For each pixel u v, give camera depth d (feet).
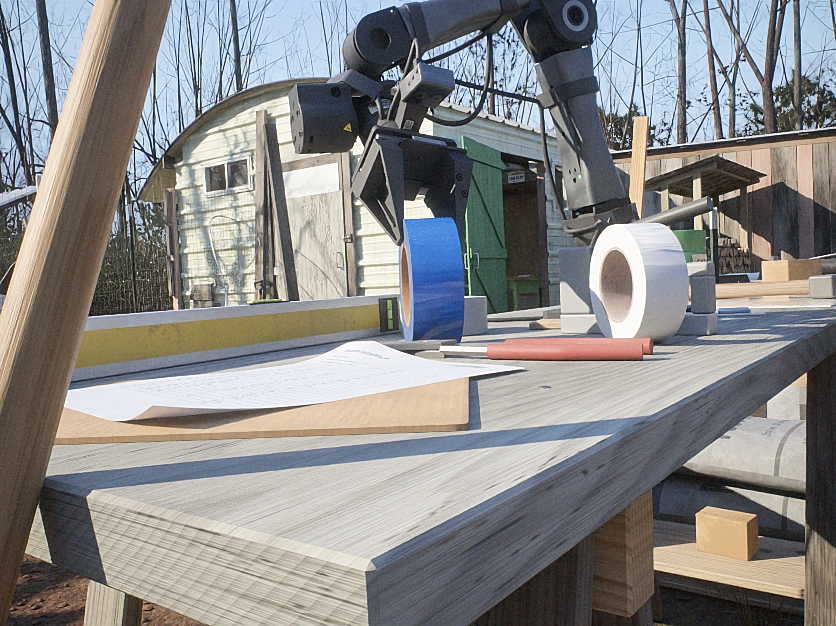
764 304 3.881
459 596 0.703
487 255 21.661
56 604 6.517
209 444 1.097
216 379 1.789
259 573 0.688
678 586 6.167
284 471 0.915
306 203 23.403
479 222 21.290
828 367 4.219
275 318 2.596
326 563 0.632
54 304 0.908
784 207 24.195
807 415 4.252
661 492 6.477
